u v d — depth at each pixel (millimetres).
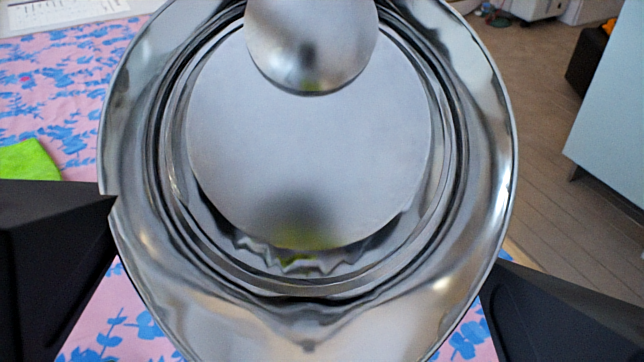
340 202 96
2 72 908
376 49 98
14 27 1194
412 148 97
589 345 66
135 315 495
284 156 96
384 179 96
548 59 2611
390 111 97
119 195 85
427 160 97
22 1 1334
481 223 88
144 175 92
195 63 100
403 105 97
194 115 96
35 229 57
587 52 2153
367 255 96
